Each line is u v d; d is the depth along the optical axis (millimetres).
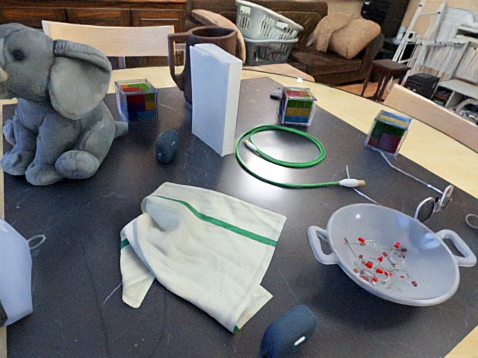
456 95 2840
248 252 413
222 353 308
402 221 439
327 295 373
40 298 334
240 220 459
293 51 3188
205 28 705
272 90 879
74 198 463
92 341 304
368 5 3649
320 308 359
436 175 623
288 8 3310
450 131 881
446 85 2824
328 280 391
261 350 314
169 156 554
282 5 3263
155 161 561
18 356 287
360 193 544
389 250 432
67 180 494
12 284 288
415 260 412
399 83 2781
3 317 281
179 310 339
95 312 328
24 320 314
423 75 2728
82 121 475
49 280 352
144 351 302
